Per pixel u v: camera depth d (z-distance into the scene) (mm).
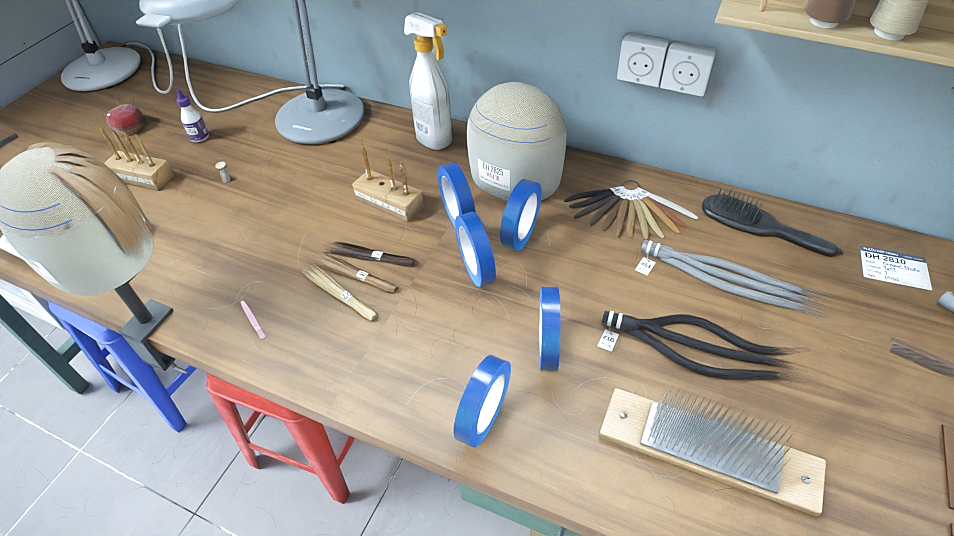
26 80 1490
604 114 1150
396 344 916
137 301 916
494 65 1175
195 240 1080
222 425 1688
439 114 1160
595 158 1191
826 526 716
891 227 1040
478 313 949
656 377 862
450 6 1121
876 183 1018
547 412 832
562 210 1097
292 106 1303
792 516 726
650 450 775
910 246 1009
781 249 1015
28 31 1460
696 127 1088
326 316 956
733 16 841
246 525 1502
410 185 1157
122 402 1748
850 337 893
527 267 1009
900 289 949
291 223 1100
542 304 809
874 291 949
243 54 1446
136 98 1402
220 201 1147
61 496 1562
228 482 1577
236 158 1234
